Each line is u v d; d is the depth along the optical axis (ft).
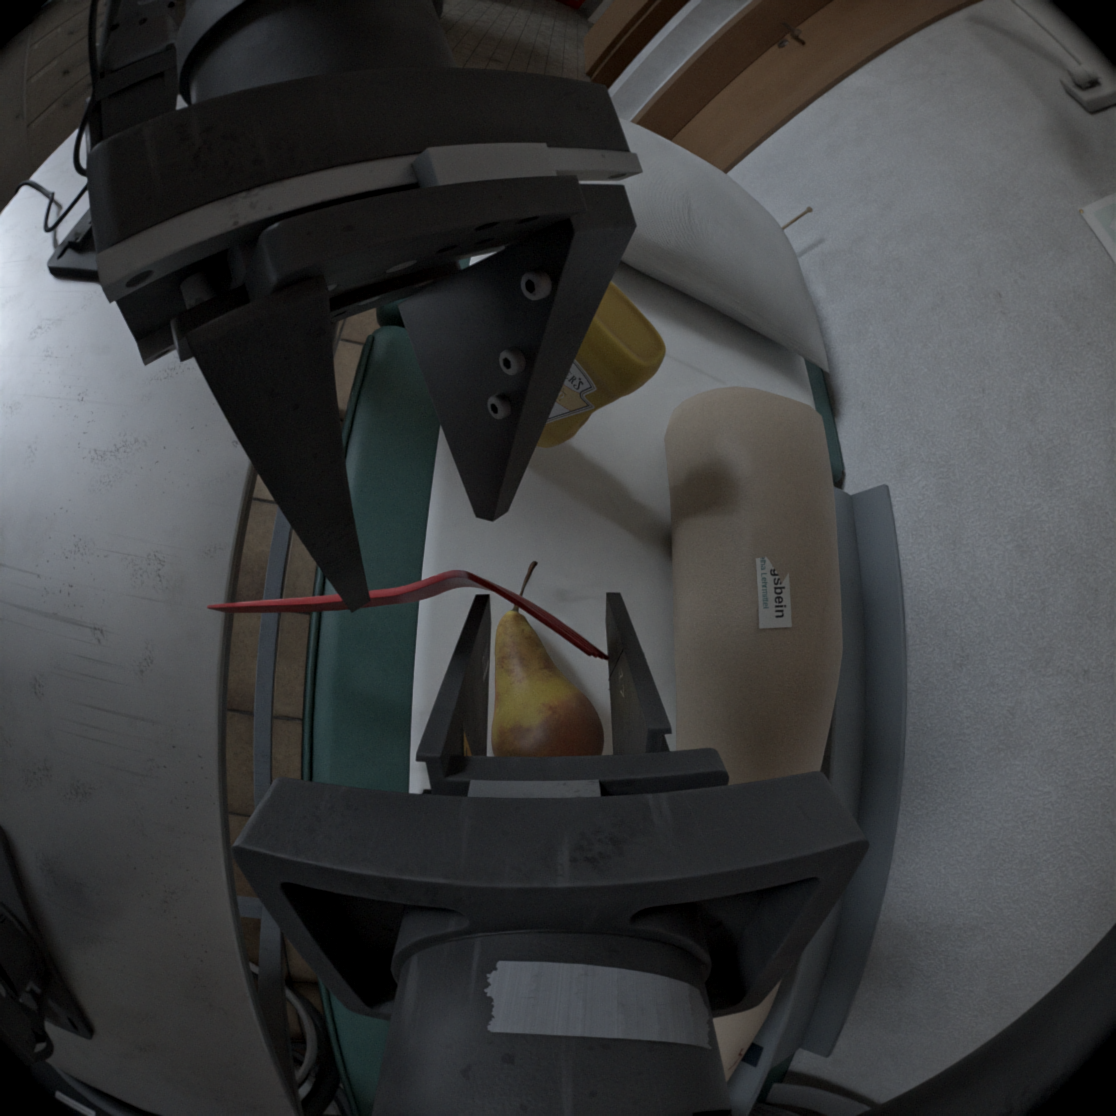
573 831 0.211
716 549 1.055
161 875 0.549
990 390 1.366
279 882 0.185
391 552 0.999
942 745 1.403
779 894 0.227
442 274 0.343
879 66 1.447
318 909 0.219
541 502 1.189
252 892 2.160
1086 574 0.948
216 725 0.693
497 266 0.300
